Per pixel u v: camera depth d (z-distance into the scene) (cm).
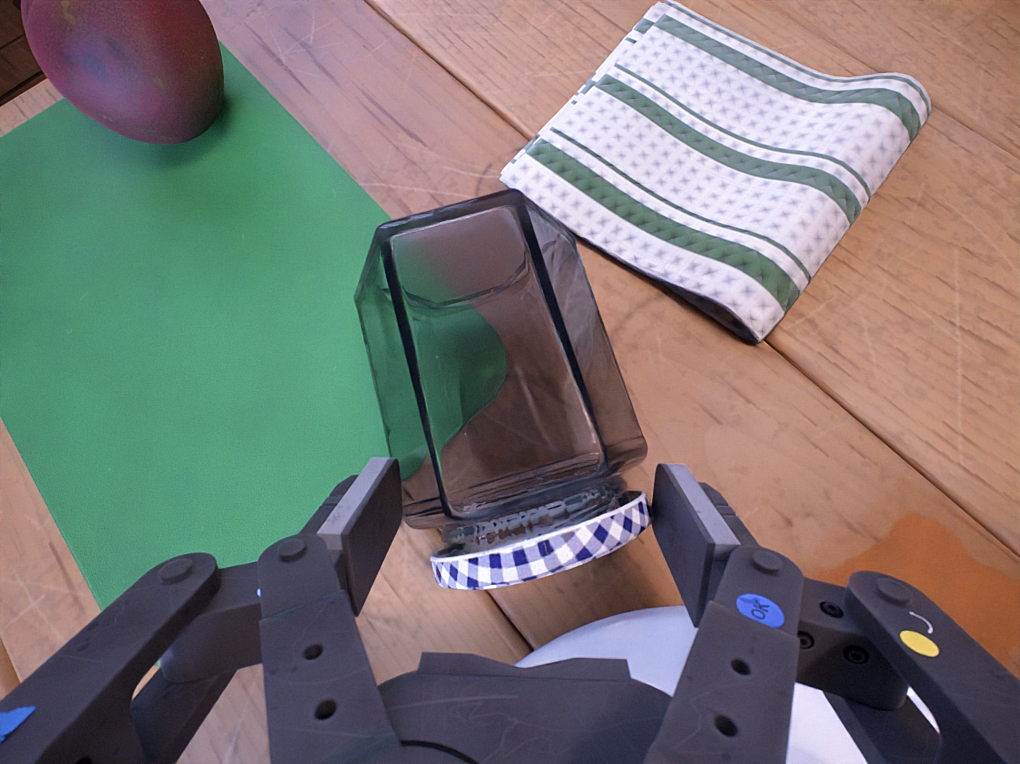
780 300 17.4
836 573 15.5
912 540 15.7
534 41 23.4
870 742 7.2
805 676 7.9
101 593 16.5
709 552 9.1
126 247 20.9
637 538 16.2
